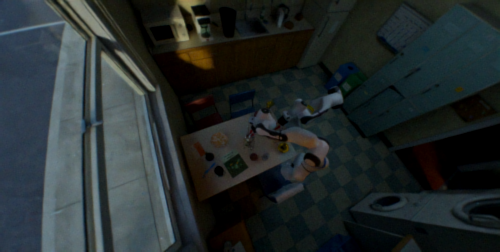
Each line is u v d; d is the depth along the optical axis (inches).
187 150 53.59
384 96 77.01
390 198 70.38
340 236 71.99
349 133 102.75
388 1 73.44
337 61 114.39
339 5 80.47
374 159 96.22
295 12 97.28
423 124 79.11
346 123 106.34
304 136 29.87
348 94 106.77
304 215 75.72
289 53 103.11
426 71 60.60
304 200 79.02
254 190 77.92
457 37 49.38
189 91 93.78
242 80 110.90
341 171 89.29
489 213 40.87
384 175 92.02
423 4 62.63
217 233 45.08
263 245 67.69
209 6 72.77
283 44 93.06
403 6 68.76
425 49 58.36
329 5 79.19
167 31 69.16
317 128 100.86
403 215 53.67
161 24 59.07
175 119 63.97
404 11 69.16
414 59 62.80
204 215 50.81
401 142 92.86
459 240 38.06
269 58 99.05
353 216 77.97
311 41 100.08
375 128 91.02
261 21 86.66
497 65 43.44
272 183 62.75
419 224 47.27
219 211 71.45
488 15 47.22
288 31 85.72
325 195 81.65
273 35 82.36
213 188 49.21
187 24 71.07
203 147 54.89
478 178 101.54
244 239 42.97
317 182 84.32
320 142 30.81
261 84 111.69
